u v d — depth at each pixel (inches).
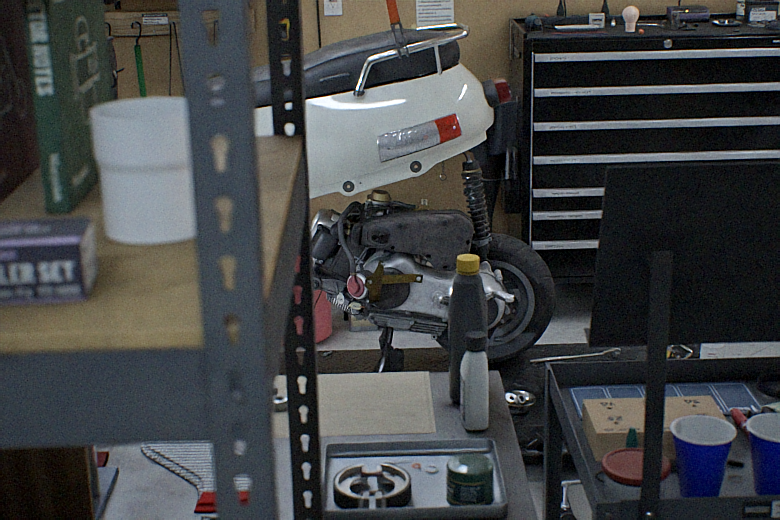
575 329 181.34
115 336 30.43
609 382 80.84
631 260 61.66
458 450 70.75
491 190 190.19
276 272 36.24
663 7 188.00
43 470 61.11
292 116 52.81
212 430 31.10
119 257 36.34
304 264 54.91
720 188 59.24
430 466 68.87
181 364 30.61
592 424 71.07
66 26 41.23
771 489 65.22
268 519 31.92
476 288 75.03
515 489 66.54
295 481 58.28
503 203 179.73
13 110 44.69
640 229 60.55
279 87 52.41
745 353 170.98
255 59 189.14
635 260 61.67
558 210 178.22
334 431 73.89
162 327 30.62
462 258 75.06
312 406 57.08
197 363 30.61
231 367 30.57
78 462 61.02
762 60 171.91
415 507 63.18
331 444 70.50
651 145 175.37
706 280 62.55
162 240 37.68
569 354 152.71
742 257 61.74
